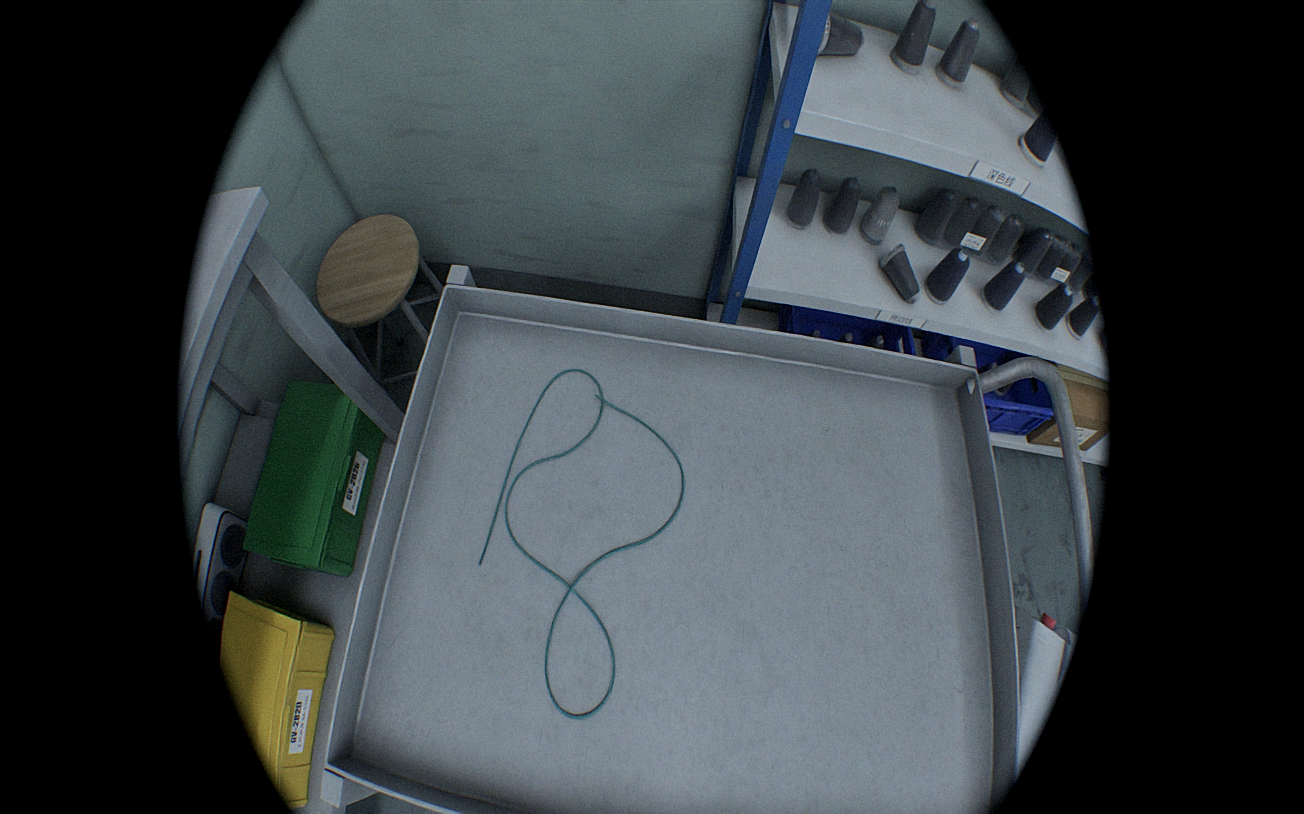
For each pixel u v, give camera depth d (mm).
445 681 410
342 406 819
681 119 983
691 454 504
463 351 542
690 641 433
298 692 668
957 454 514
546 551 460
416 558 451
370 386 764
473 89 972
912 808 377
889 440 518
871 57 695
